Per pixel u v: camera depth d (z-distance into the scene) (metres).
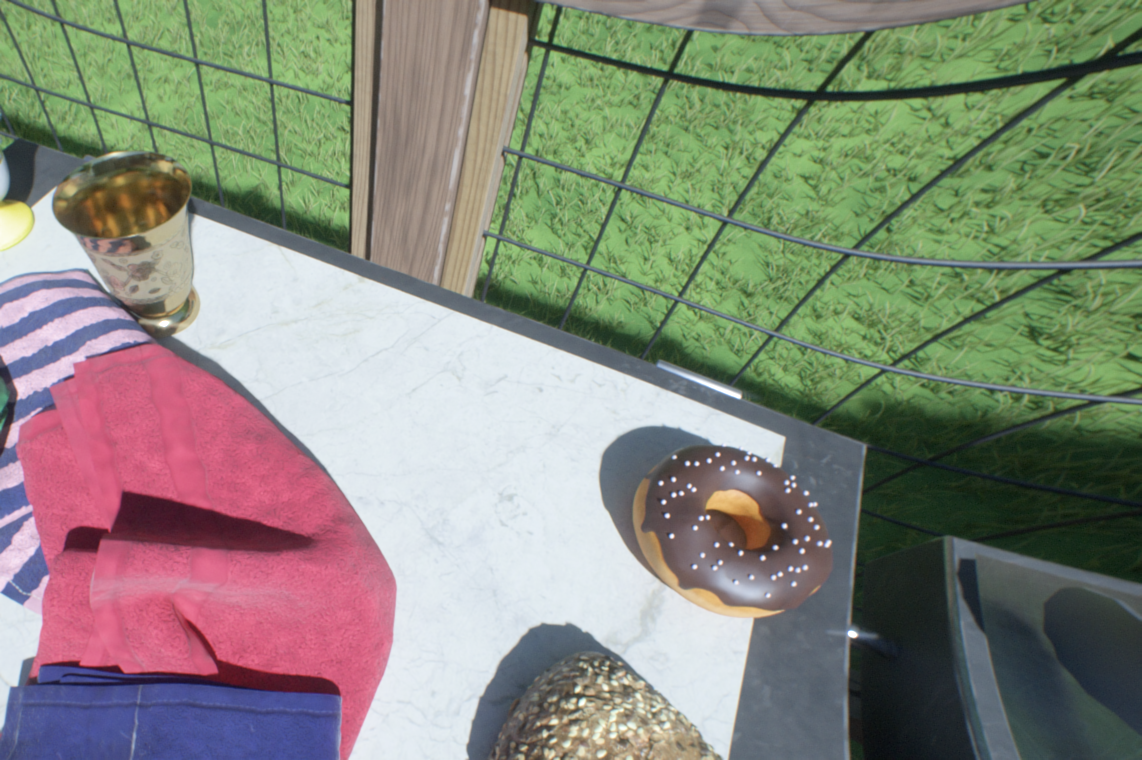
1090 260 0.507
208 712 0.283
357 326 0.449
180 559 0.274
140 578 0.271
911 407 2.095
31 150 0.561
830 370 2.138
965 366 2.142
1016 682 0.379
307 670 0.307
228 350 0.437
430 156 0.603
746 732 0.310
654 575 0.352
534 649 0.331
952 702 0.376
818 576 0.314
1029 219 2.412
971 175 2.667
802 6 0.410
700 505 0.328
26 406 0.372
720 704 0.316
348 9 3.441
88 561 0.303
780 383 2.153
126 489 0.334
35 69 3.139
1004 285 2.336
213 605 0.307
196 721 0.281
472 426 0.404
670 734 0.277
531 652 0.330
